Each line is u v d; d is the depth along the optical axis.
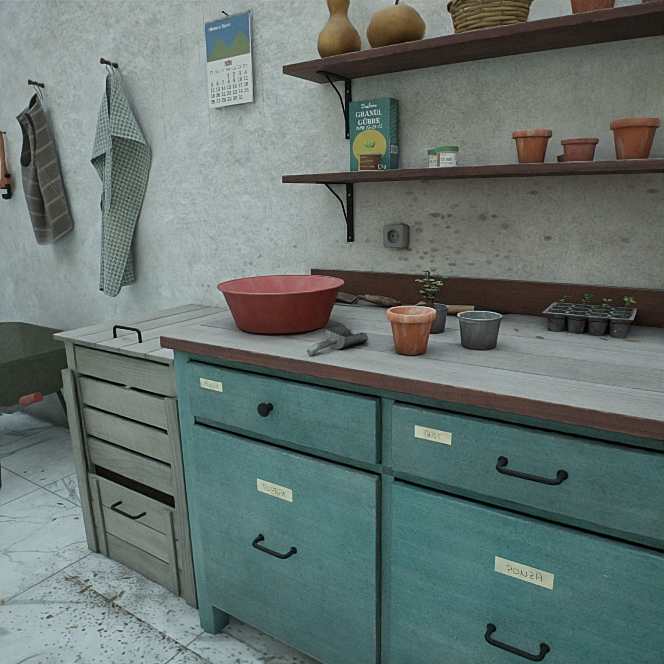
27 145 2.550
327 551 1.194
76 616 1.601
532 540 0.925
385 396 1.052
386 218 1.673
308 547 1.223
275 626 1.344
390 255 1.691
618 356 1.080
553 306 1.352
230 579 1.403
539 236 1.439
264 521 1.286
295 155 1.807
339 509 1.150
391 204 1.655
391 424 1.057
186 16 1.942
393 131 1.549
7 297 3.068
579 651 0.917
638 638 0.856
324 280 1.486
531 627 0.958
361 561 1.146
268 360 1.162
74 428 1.800
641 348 1.132
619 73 1.260
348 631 1.209
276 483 1.237
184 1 1.933
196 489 1.429
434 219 1.589
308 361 1.104
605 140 1.306
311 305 1.290
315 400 1.125
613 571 0.859
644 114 1.250
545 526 0.909
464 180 1.518
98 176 2.395
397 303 1.575
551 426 0.887
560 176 1.380
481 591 1.000
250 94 1.826
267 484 1.253
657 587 0.825
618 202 1.319
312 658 1.442
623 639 0.870
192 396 1.336
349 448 1.102
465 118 1.481
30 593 1.698
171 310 2.089
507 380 0.956
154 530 1.684
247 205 1.962
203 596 1.513
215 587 1.447
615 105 1.279
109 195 2.187
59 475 2.465
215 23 1.847
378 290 1.710
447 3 1.306
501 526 0.952
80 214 2.524
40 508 2.192
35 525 2.073
